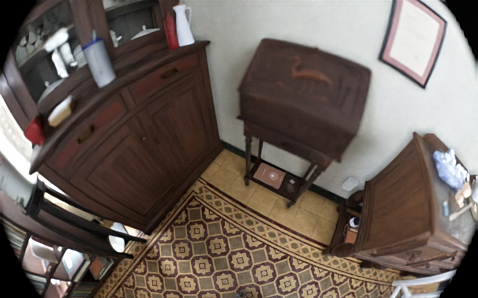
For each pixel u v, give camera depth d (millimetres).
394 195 416
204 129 1112
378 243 357
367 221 530
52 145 233
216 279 739
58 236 278
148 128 664
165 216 1035
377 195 560
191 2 568
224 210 1088
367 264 588
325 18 371
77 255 389
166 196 991
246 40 630
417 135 344
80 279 314
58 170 277
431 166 238
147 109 615
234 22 580
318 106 435
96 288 428
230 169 1333
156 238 908
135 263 738
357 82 382
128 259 747
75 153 346
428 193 198
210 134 1198
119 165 573
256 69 518
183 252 859
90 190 439
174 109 771
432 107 252
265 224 1007
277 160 1169
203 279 733
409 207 286
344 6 291
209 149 1280
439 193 166
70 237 316
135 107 553
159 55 560
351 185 817
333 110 412
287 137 568
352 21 316
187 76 740
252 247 896
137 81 505
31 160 159
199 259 833
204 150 1221
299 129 521
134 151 634
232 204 1120
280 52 491
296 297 613
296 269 760
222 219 1040
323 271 713
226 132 1303
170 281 694
